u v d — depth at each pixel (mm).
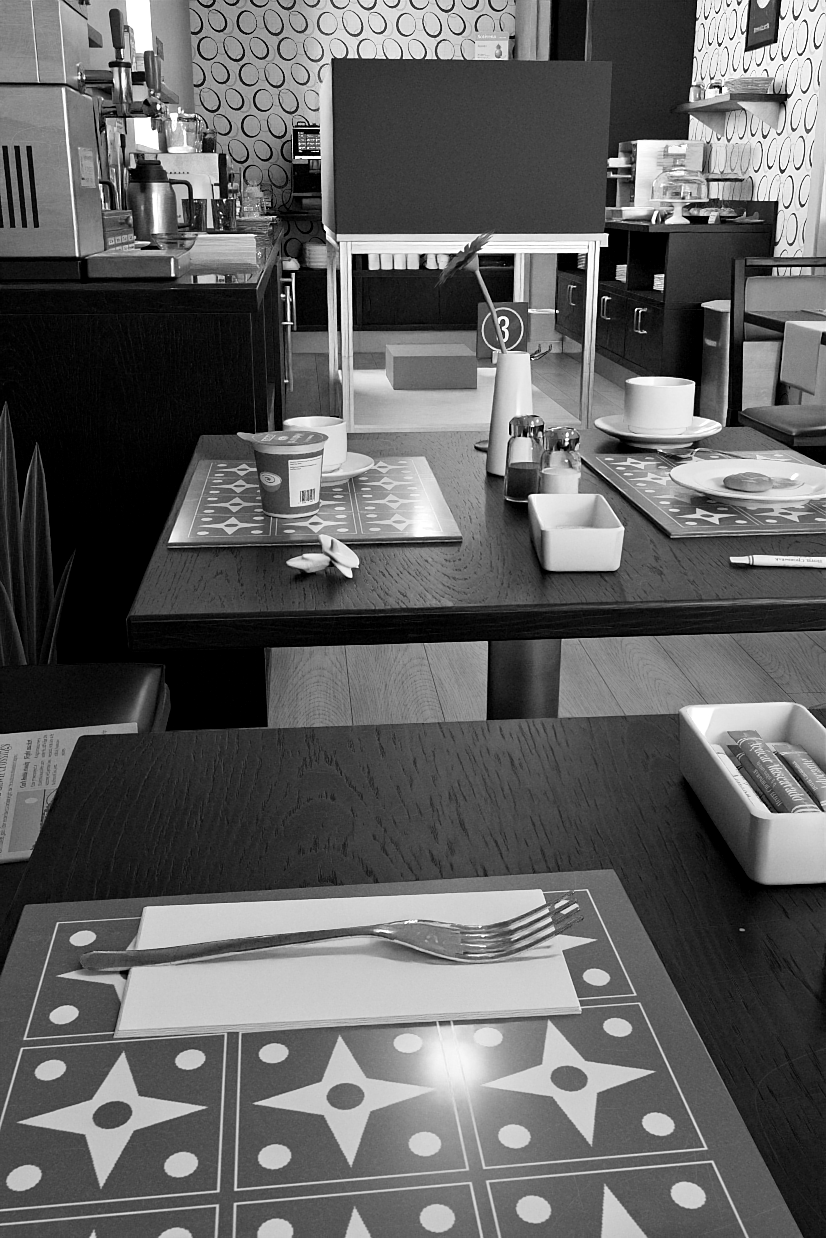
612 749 668
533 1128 391
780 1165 383
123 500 2019
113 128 4592
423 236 4326
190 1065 418
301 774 639
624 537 1080
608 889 525
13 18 1847
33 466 1873
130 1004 445
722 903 524
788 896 529
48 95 1885
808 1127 398
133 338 1938
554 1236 350
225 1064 419
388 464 1344
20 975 466
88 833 580
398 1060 421
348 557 967
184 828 585
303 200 8108
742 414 3512
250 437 1120
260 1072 415
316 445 1105
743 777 595
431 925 483
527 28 7958
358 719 2577
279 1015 439
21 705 1482
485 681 2779
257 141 8488
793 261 3525
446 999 448
